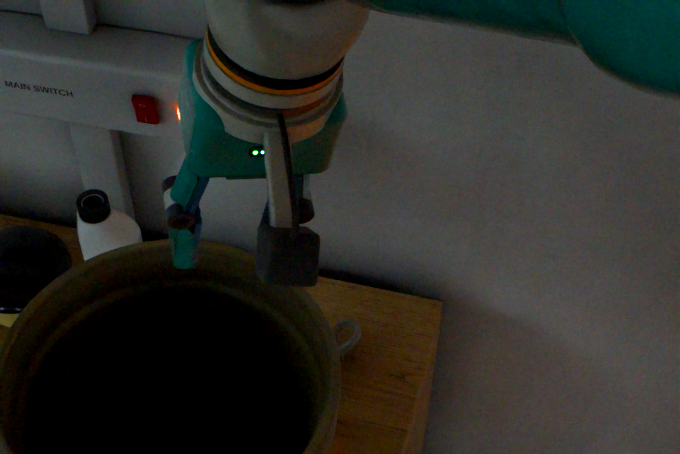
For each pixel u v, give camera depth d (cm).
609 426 126.8
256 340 96.3
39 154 116.7
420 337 112.0
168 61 96.3
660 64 27.6
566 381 122.5
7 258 111.9
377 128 100.5
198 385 102.7
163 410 104.6
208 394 103.2
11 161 118.9
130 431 104.4
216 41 52.2
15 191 122.9
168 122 100.0
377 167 104.5
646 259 103.8
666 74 27.7
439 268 113.5
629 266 105.3
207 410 104.6
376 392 109.4
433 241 110.5
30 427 91.5
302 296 88.8
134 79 96.8
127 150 112.4
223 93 54.4
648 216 99.4
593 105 91.3
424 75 94.0
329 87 54.2
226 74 53.2
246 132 55.1
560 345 117.8
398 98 96.9
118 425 103.1
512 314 116.0
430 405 133.8
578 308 112.2
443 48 91.1
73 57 97.4
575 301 111.5
